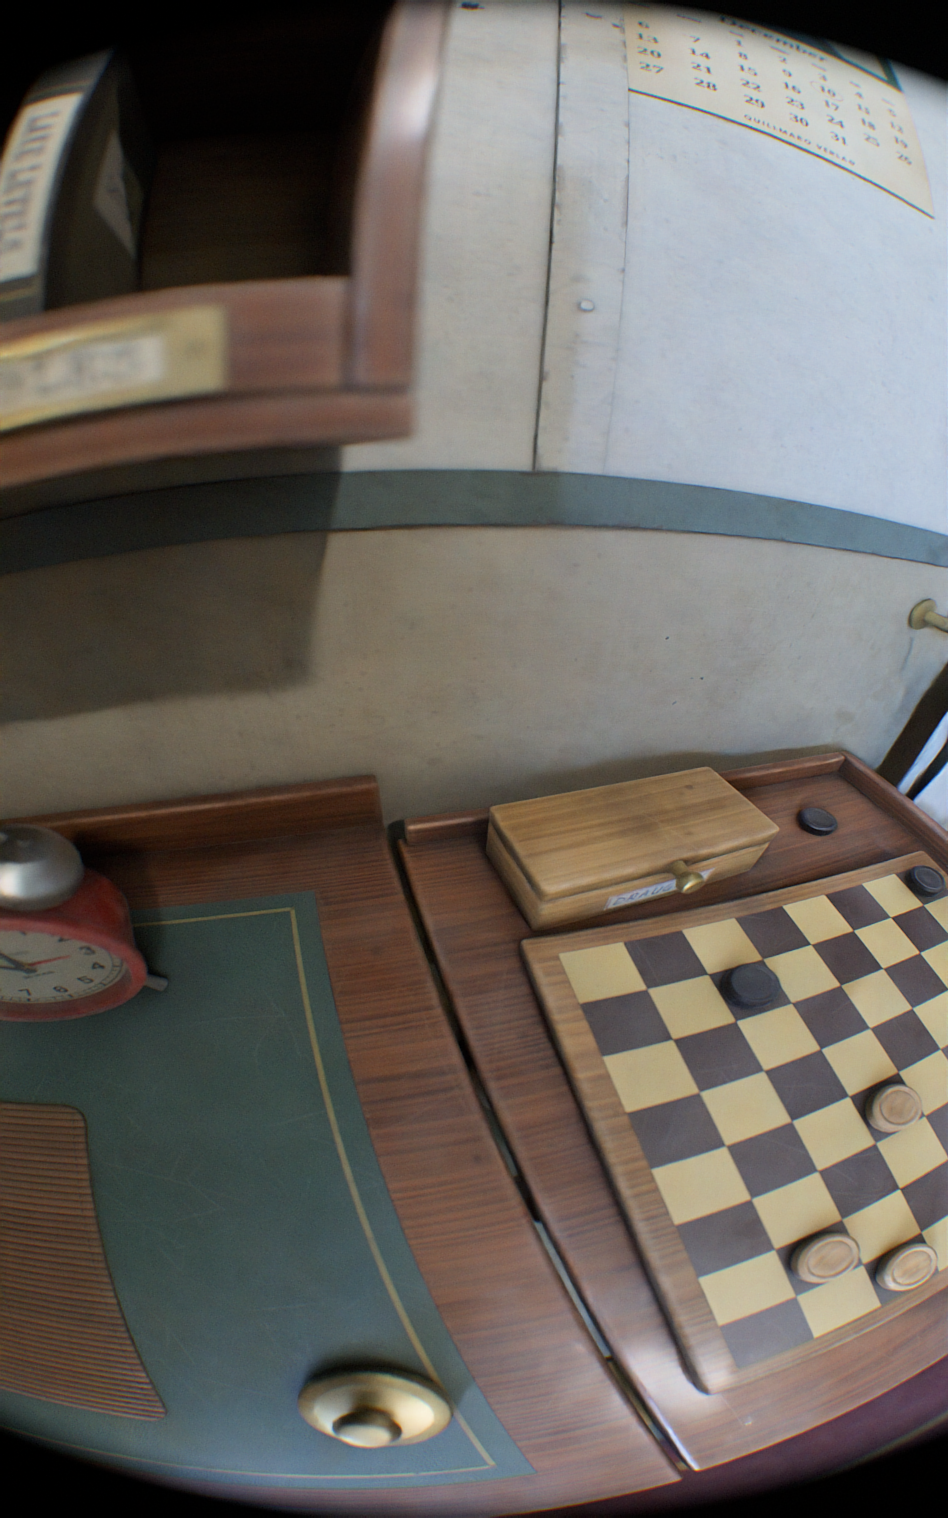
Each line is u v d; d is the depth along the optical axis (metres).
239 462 0.187
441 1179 0.162
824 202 0.100
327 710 0.295
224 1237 0.124
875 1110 0.160
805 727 0.429
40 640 0.215
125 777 0.288
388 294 0.061
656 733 0.381
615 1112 0.182
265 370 0.067
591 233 0.127
